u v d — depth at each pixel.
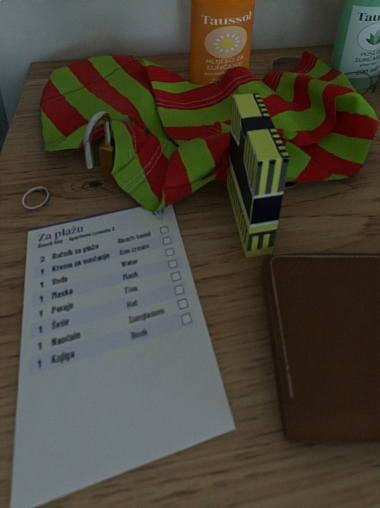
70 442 0.210
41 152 0.383
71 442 0.210
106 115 0.327
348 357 0.233
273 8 0.543
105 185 0.353
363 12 0.440
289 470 0.205
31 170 0.364
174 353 0.246
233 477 0.203
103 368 0.238
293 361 0.231
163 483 0.200
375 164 0.386
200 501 0.195
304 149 0.394
